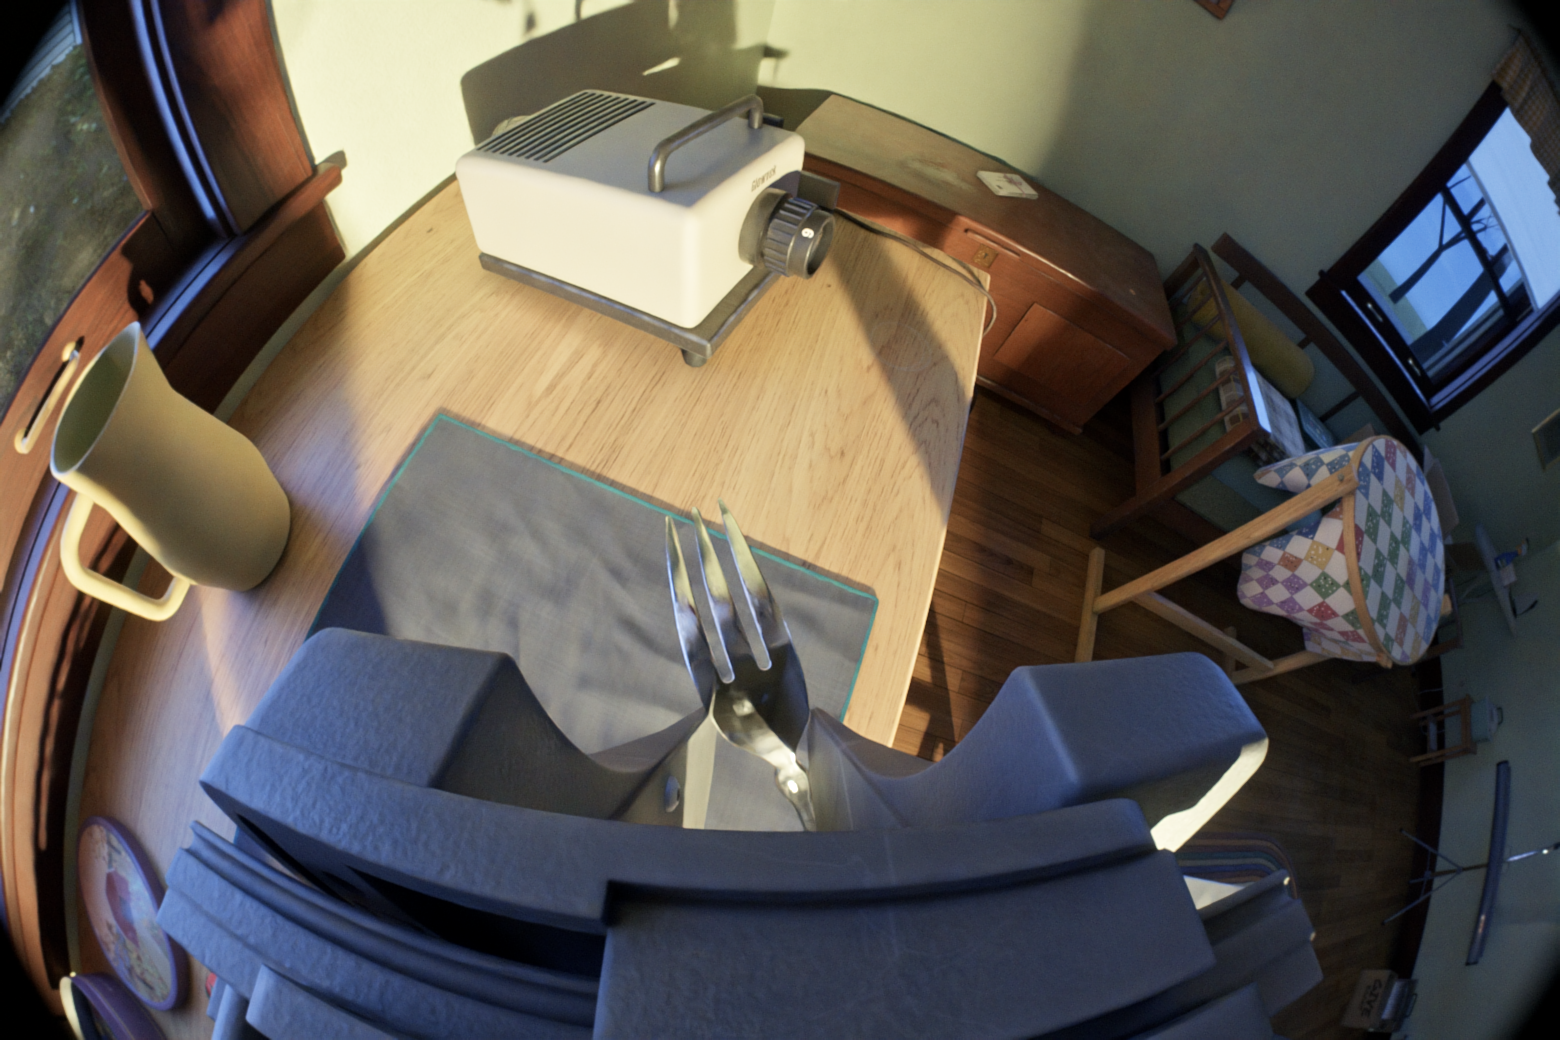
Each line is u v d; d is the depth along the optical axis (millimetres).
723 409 434
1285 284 1163
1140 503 1232
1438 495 981
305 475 326
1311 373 1180
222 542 223
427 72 369
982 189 1149
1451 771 1219
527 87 539
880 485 436
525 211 344
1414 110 428
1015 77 1066
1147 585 1095
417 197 478
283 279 333
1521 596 976
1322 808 1222
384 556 321
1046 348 1291
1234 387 1085
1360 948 947
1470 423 959
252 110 192
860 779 73
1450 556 1046
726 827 305
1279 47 600
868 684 366
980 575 1295
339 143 322
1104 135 1102
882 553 411
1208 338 1290
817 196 497
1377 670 1389
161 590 244
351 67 273
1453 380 944
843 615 382
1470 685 1300
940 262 576
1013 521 1387
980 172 1167
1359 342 1117
